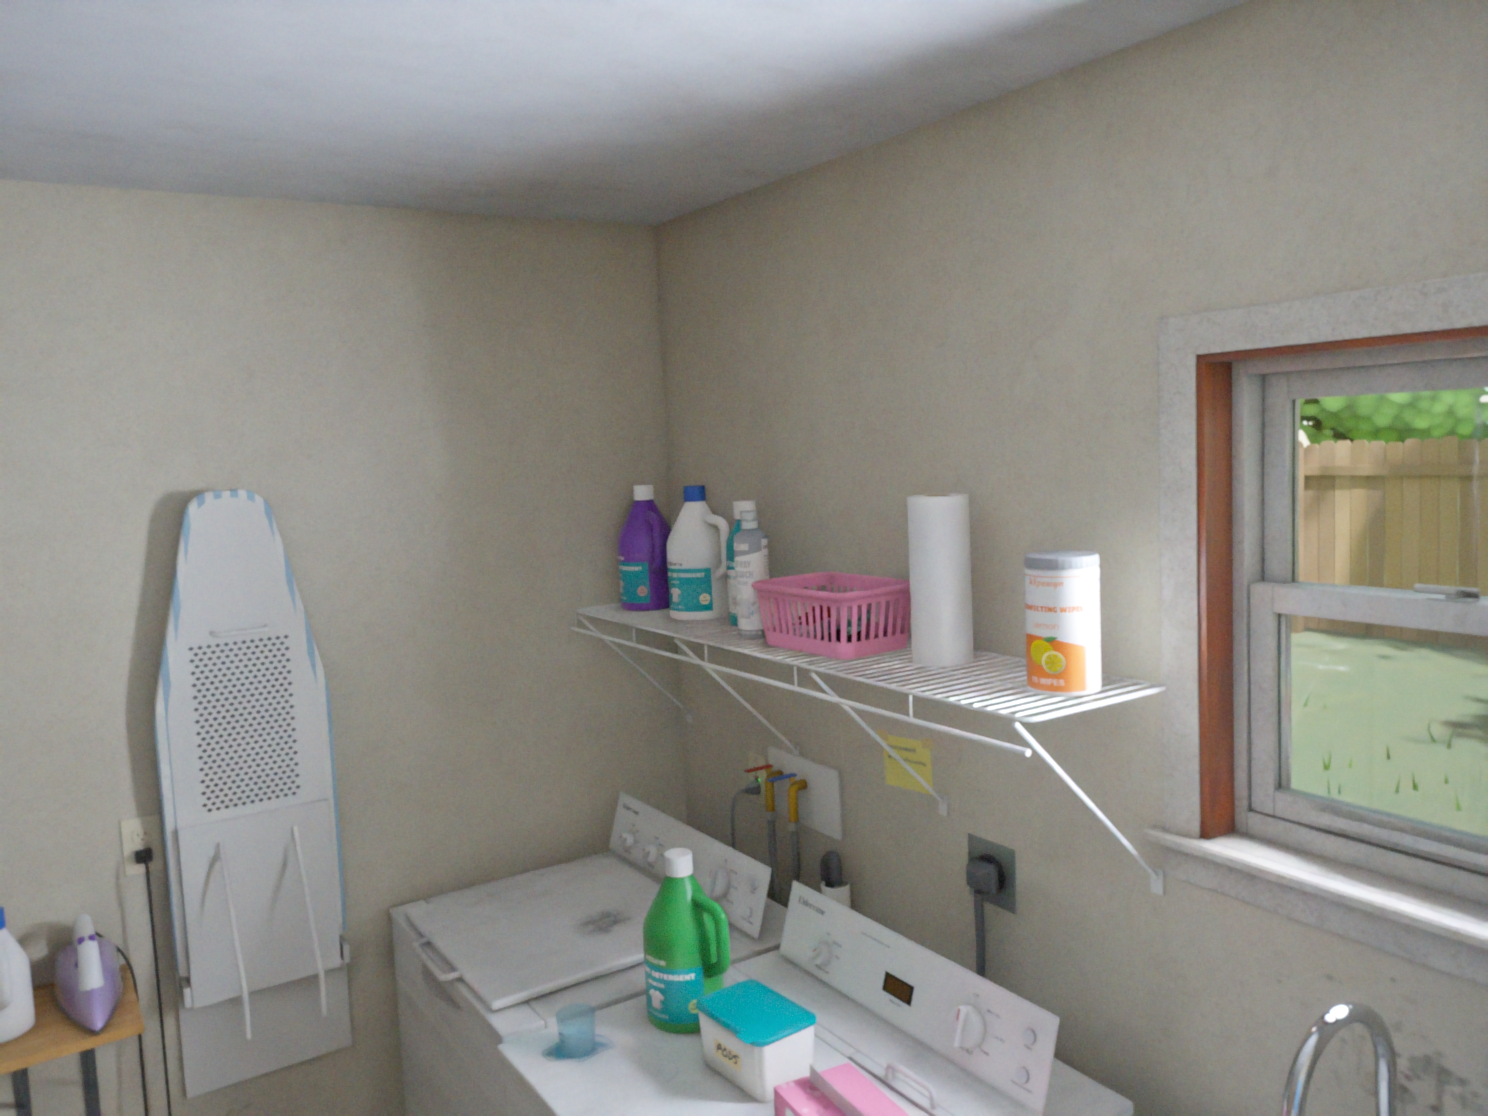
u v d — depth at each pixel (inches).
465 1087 86.98
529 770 108.81
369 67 62.89
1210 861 65.68
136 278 88.99
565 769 110.80
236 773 92.62
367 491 99.19
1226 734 66.42
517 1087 74.71
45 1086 89.14
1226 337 61.71
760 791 105.52
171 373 90.63
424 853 103.84
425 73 64.26
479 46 60.34
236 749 92.44
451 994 87.88
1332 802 62.93
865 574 89.96
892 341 84.70
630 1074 72.64
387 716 101.29
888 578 83.94
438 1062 92.53
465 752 105.32
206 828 91.20
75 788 88.88
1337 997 60.51
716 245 103.45
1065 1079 69.92
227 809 92.52
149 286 89.49
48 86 64.11
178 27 56.13
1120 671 70.10
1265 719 65.32
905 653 80.46
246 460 93.90
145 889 91.90
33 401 85.91
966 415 79.01
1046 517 73.85
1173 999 69.24
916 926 88.87
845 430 90.35
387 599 100.66
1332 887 59.12
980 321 77.08
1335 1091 61.17
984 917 82.35
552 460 108.16
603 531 111.44
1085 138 68.59
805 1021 69.88
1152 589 67.58
